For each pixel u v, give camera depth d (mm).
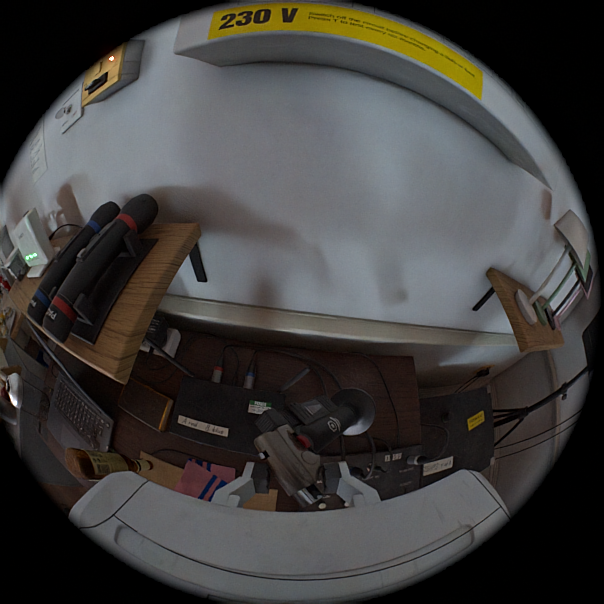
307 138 170
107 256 146
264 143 178
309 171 203
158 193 226
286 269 334
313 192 225
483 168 129
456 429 444
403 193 203
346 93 117
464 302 341
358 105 127
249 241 295
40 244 130
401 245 267
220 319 417
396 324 419
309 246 293
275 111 144
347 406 193
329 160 189
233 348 453
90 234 163
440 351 532
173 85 96
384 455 278
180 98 116
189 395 336
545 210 98
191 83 101
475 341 420
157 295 173
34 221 98
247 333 521
